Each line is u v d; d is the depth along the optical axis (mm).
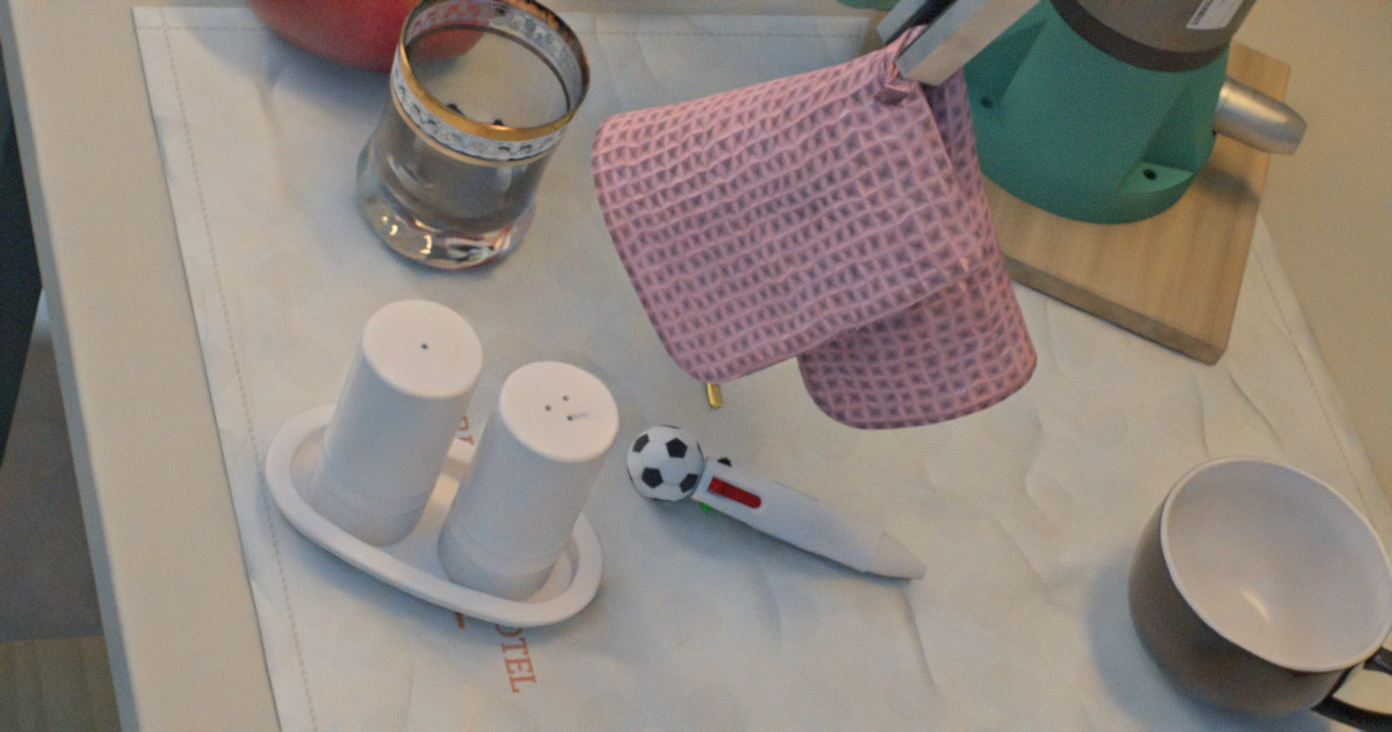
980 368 1112
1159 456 1337
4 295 1576
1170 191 1388
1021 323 1119
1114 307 1366
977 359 1109
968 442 1309
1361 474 1364
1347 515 1265
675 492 1226
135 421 1192
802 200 1068
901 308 1057
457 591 1164
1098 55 1336
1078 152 1359
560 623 1193
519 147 1217
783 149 1068
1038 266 1362
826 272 1073
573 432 1115
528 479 1118
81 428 1191
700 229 1107
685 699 1189
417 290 1270
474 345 1126
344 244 1273
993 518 1288
